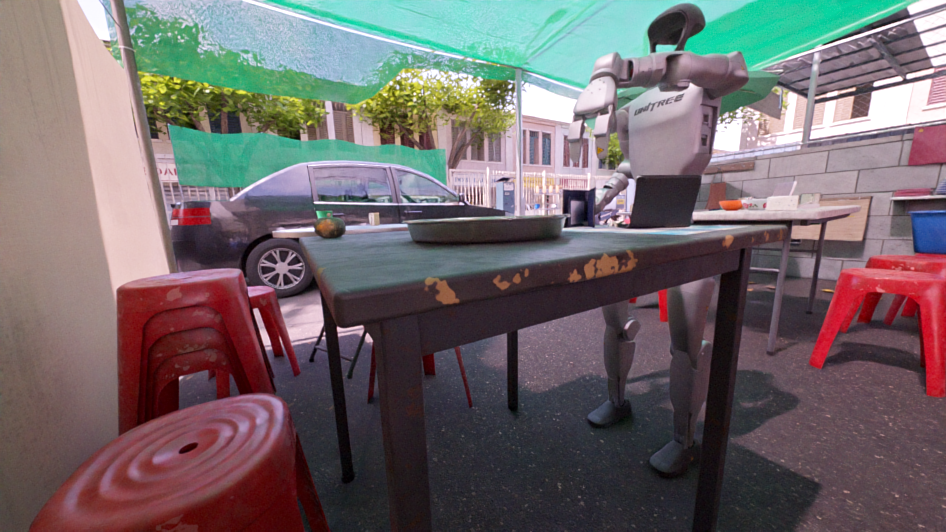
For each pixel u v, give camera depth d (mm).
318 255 368
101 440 947
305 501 715
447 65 2410
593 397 1282
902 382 1297
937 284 1197
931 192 2478
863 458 926
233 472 412
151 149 1594
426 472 264
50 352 787
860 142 2743
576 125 656
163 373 794
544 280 256
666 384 1354
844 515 761
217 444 469
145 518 352
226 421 524
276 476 443
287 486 460
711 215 1639
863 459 922
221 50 1710
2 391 664
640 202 565
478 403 1274
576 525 764
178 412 550
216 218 2863
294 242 3175
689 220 559
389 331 230
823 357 1420
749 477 877
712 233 441
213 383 1525
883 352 1556
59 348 819
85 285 990
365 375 1542
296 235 1331
